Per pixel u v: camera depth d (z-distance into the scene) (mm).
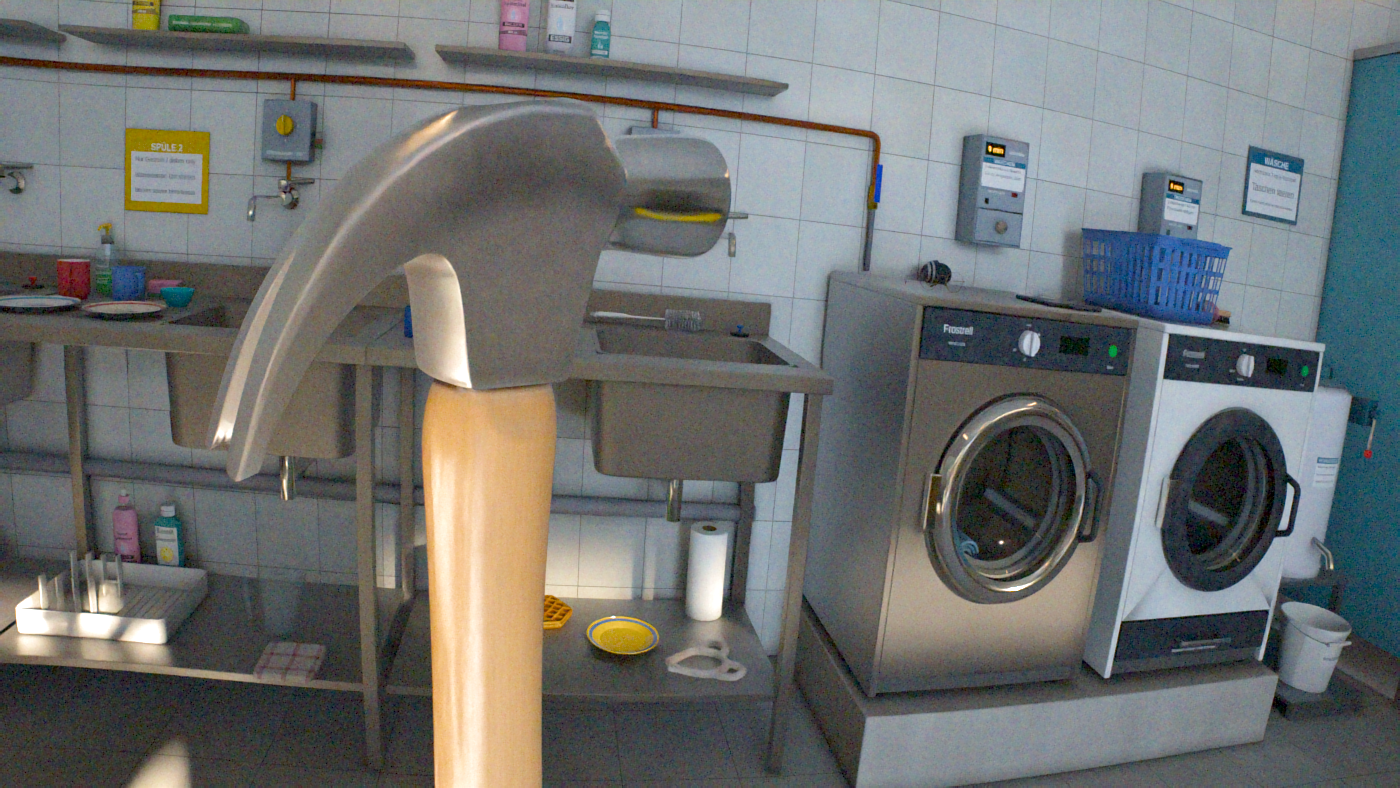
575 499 2358
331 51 2024
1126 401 1953
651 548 2468
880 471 1963
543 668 1991
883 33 2342
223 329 1644
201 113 2025
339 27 2063
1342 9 2634
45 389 2052
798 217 2386
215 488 2195
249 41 1889
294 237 142
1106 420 1949
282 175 2098
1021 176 2364
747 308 2386
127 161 1999
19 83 1913
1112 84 2505
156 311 1712
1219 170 2635
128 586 2003
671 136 196
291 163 2078
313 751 1829
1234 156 2639
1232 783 2005
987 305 1832
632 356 1828
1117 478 2103
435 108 2150
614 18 2199
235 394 136
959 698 2008
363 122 2119
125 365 2089
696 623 2321
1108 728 2060
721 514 2434
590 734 2087
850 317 2218
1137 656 2094
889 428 1923
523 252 161
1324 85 2670
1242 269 2719
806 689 2354
